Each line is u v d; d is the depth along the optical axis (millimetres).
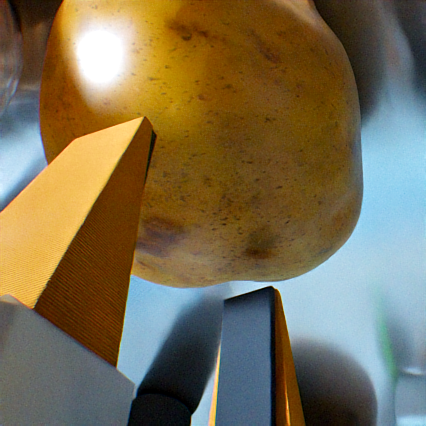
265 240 113
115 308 58
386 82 162
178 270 116
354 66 160
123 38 97
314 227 119
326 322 225
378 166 179
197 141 99
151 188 102
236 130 100
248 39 104
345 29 154
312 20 122
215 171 101
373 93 164
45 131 108
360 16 151
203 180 102
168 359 248
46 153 111
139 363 251
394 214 190
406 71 160
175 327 235
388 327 224
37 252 55
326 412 262
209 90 98
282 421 97
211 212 105
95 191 64
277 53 108
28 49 165
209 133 99
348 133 123
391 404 255
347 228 131
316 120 112
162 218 104
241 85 101
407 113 167
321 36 121
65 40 103
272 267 120
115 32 98
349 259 204
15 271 53
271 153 105
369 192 186
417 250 199
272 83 105
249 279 125
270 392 100
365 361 238
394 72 160
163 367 252
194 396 263
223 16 102
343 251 202
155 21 97
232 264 116
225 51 100
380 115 169
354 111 126
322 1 150
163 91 96
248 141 102
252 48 104
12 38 149
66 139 103
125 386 50
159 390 263
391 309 218
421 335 225
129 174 72
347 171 123
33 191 70
